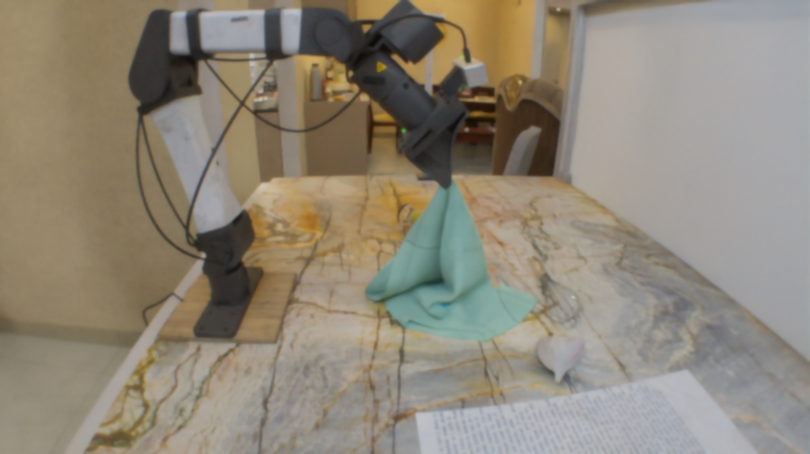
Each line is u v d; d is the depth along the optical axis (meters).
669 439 0.339
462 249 0.542
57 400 1.060
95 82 0.955
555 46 4.581
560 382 0.445
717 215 0.639
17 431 0.884
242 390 0.428
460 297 0.612
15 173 1.035
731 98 0.570
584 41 1.109
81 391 1.129
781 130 0.463
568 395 0.423
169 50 0.393
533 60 4.282
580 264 0.739
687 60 0.677
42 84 0.923
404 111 0.439
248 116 1.324
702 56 0.629
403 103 0.433
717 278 0.637
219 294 0.548
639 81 0.864
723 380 0.407
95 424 0.343
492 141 3.991
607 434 0.361
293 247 0.798
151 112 0.426
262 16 0.387
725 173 0.610
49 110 0.965
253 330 0.523
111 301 1.307
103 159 1.066
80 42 0.891
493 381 0.455
